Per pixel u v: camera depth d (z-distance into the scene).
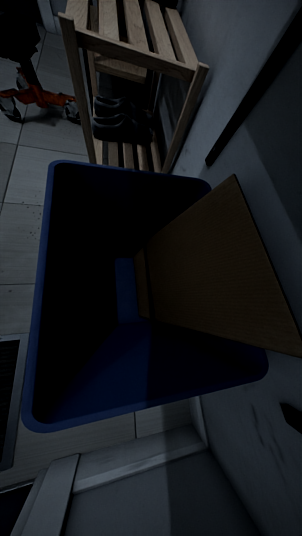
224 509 0.255
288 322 0.151
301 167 0.161
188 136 0.397
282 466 0.192
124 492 0.284
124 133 0.536
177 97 0.454
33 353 0.131
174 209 0.336
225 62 0.261
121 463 0.326
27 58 0.497
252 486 0.239
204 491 0.280
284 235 0.180
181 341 0.284
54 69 0.811
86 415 0.126
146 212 0.340
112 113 0.563
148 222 0.385
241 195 0.197
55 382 0.157
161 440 0.373
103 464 0.326
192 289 0.269
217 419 0.321
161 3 0.380
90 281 0.356
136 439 0.379
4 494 0.301
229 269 0.208
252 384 0.232
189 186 0.269
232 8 0.242
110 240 0.482
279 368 0.191
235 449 0.273
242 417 0.254
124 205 0.310
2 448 0.323
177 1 0.387
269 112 0.191
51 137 0.648
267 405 0.209
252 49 0.211
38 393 0.128
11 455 0.322
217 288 0.224
